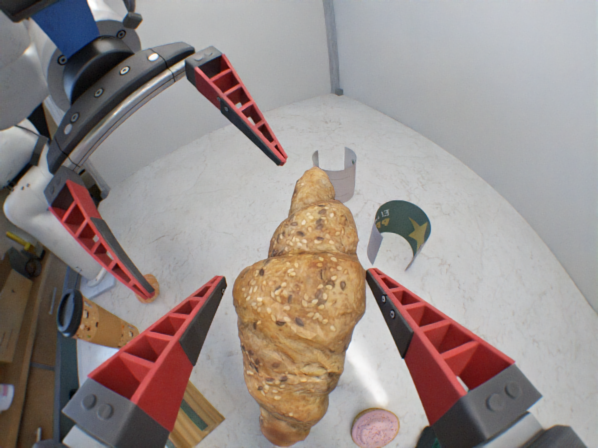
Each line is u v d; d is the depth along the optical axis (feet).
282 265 0.268
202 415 0.555
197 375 0.776
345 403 0.658
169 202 1.642
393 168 1.548
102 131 0.229
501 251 0.953
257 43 1.879
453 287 0.907
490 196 1.242
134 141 1.938
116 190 2.013
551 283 0.675
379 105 2.188
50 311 1.177
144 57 0.233
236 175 1.727
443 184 1.381
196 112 2.152
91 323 0.560
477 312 0.782
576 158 0.461
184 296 1.073
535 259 0.829
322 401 0.233
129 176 2.157
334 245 0.298
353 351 0.813
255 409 0.668
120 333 0.740
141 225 1.513
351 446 0.504
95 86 0.195
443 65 1.174
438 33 0.998
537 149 0.752
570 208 0.587
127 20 0.181
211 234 1.349
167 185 1.819
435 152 1.641
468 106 1.188
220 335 0.919
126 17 0.177
